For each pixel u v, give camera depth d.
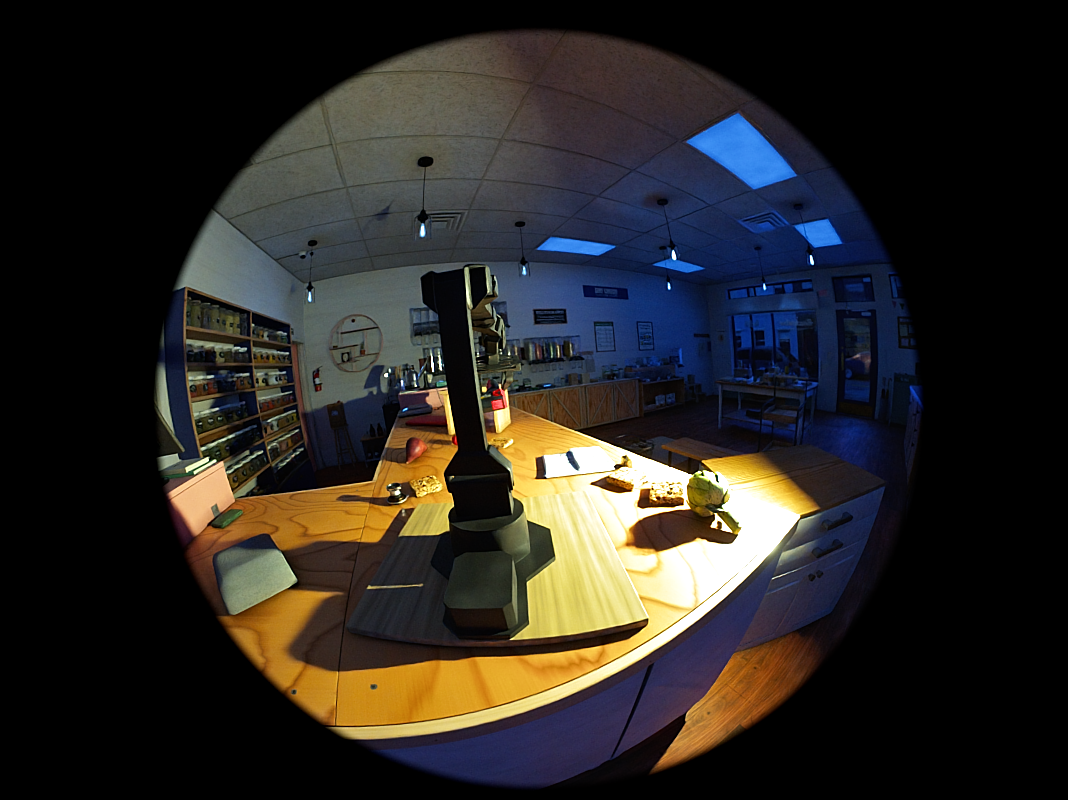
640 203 2.642
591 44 0.630
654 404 5.696
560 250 4.299
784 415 2.206
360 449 4.138
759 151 1.241
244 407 1.596
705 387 7.061
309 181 1.324
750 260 4.132
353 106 0.806
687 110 1.054
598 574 0.383
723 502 0.464
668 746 0.462
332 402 3.870
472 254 4.108
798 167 1.233
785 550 0.678
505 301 4.462
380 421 4.230
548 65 0.804
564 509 0.595
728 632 0.391
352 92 0.695
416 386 4.126
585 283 5.298
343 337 3.815
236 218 1.217
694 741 0.447
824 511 0.638
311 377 3.672
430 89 0.878
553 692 0.205
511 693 0.205
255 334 1.787
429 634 0.275
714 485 0.465
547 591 0.359
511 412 1.834
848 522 0.630
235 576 0.244
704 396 6.537
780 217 2.239
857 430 2.815
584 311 5.363
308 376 3.647
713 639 0.358
